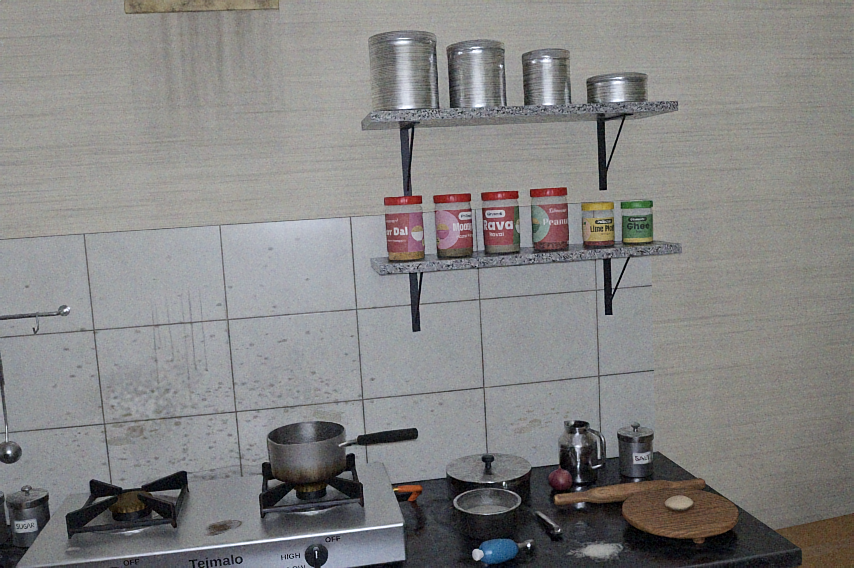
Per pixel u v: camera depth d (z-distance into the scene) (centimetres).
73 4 174.3
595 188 199.7
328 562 148.1
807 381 215.9
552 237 181.1
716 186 205.3
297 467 157.4
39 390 180.7
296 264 187.9
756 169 206.8
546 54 177.6
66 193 178.3
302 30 183.5
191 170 182.5
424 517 176.2
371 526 149.1
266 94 183.6
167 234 182.1
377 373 193.9
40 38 173.9
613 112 176.1
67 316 180.1
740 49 202.6
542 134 195.9
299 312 189.1
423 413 197.0
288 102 184.6
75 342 181.0
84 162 178.2
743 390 212.8
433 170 192.1
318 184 187.8
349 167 188.6
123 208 180.7
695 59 200.7
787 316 212.8
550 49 177.5
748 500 216.6
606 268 200.9
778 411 215.3
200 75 180.6
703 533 152.6
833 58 207.4
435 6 188.2
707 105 202.6
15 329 178.4
